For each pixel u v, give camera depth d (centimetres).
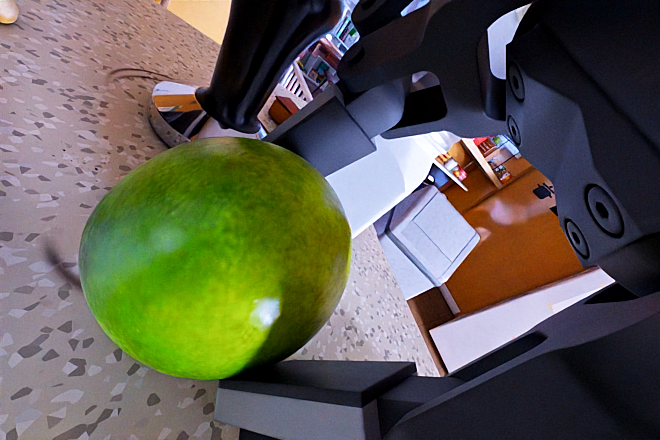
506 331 140.2
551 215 189.8
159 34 13.8
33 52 7.9
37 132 6.6
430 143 9.0
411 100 6.3
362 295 12.2
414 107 6.2
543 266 187.9
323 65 402.3
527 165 199.4
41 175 6.1
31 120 6.7
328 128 6.0
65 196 6.2
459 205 234.9
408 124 6.1
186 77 13.1
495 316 145.4
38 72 7.7
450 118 5.4
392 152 8.9
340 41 358.5
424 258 92.0
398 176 9.1
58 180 6.3
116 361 5.1
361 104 5.6
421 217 92.7
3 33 7.6
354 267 13.2
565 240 181.2
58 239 5.6
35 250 5.2
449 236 94.8
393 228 91.0
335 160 7.2
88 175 6.8
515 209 208.2
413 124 6.0
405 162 9.0
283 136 6.2
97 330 5.2
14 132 6.2
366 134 6.5
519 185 209.2
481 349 147.7
